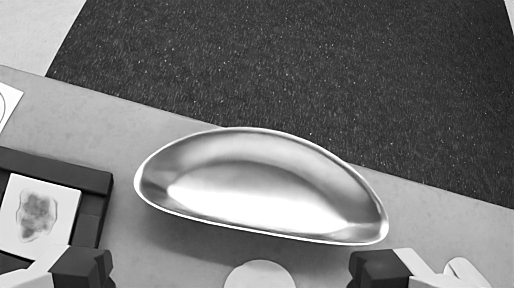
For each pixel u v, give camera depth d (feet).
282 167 1.192
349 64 5.288
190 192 1.098
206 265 1.032
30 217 0.904
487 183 5.054
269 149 1.151
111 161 1.085
